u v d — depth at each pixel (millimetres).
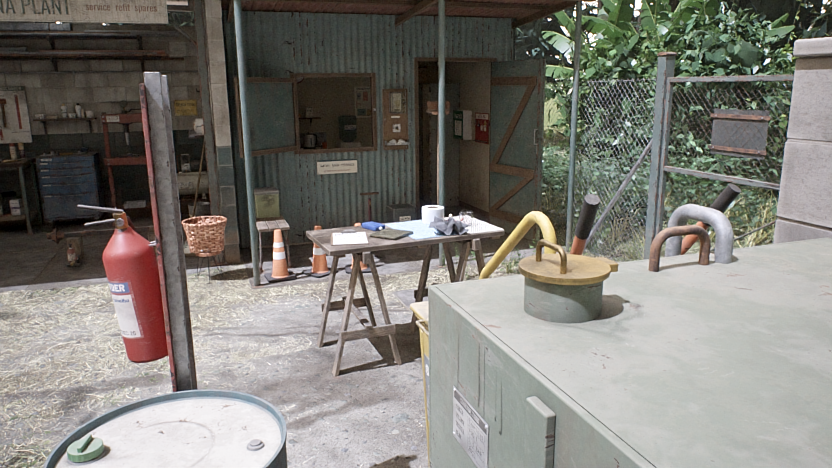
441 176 5924
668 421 538
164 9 5620
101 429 1628
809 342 699
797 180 1519
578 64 6152
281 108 6506
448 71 9247
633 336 722
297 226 6993
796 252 1074
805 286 893
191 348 2221
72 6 5377
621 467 500
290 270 5981
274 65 6550
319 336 4278
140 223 8288
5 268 6230
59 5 5344
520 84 6884
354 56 6814
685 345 695
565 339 716
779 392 586
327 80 9182
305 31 6586
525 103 6850
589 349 688
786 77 4059
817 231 1481
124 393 3634
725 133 4625
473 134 8592
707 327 746
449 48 7157
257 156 6686
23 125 7985
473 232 4031
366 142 9575
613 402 572
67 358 4118
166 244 1737
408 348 4229
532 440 617
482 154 8371
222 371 3910
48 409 3451
